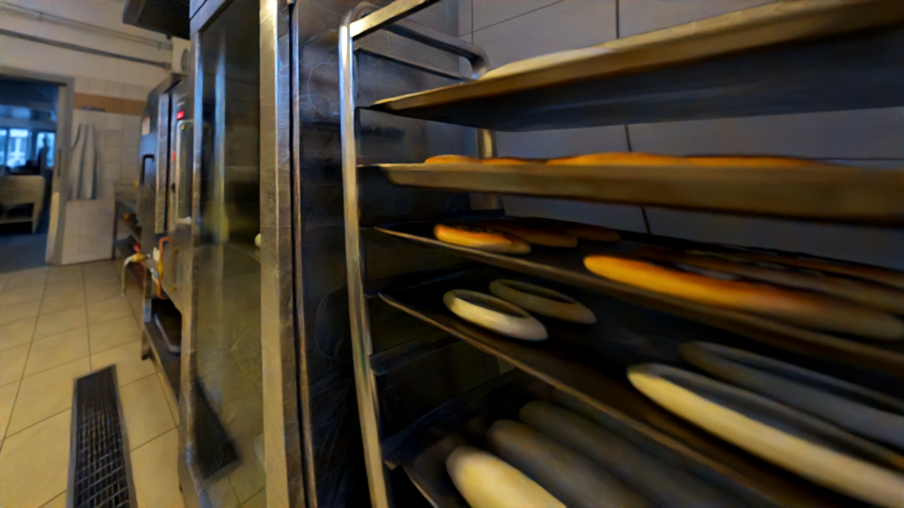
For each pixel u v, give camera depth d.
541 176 0.337
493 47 0.867
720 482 0.507
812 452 0.297
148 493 0.982
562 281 0.332
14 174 4.356
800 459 0.296
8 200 4.784
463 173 0.389
